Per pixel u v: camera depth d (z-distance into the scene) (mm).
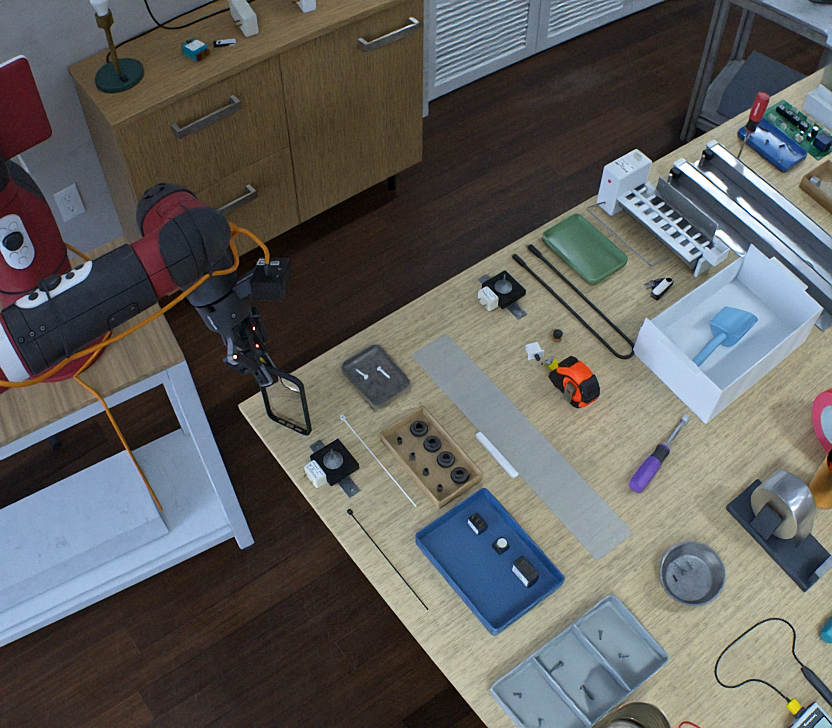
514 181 2954
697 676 1283
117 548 2041
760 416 1534
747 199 1824
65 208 2430
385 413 1541
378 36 2298
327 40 2200
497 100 3186
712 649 1306
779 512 1332
